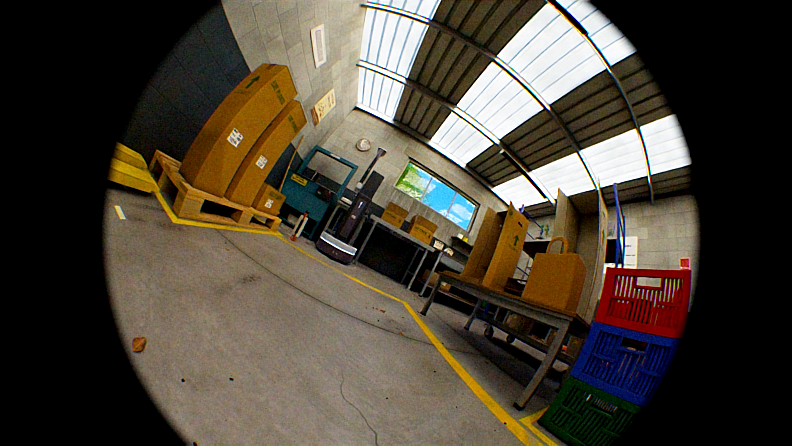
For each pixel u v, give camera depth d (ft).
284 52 2.586
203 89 1.182
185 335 0.373
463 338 3.954
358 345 1.742
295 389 0.713
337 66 5.406
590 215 2.674
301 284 2.531
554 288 1.713
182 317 0.439
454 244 11.323
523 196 11.519
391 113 10.287
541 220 11.708
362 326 2.307
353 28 3.810
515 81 4.581
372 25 4.117
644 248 2.720
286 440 0.314
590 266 2.325
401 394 1.162
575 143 4.853
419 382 1.456
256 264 2.070
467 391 1.482
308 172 9.557
